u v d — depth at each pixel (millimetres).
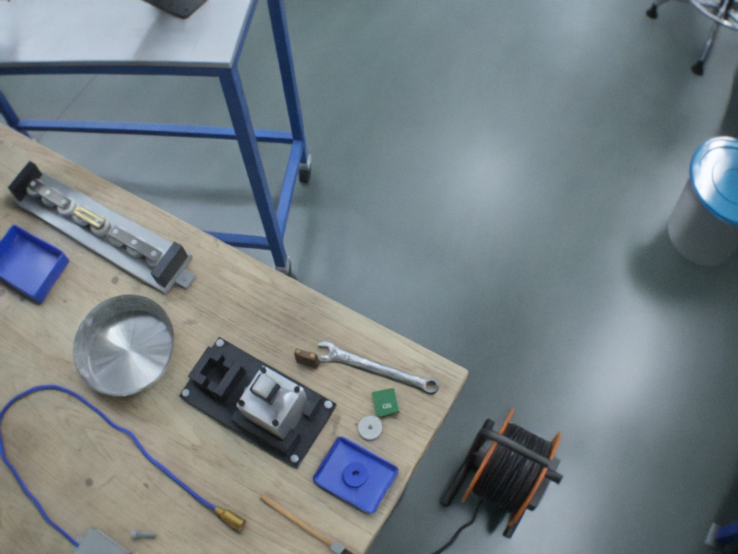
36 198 1125
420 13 2423
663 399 1819
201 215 2104
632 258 1997
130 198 1129
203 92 2304
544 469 1485
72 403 987
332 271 2011
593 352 1884
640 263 1989
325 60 2341
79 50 1248
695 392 1822
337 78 2305
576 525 1694
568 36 2364
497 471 1526
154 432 967
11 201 1139
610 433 1789
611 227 2041
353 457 942
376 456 929
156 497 928
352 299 1974
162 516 917
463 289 1975
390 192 2113
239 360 995
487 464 1536
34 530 908
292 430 931
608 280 1971
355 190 2120
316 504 920
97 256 1087
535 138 2180
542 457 1438
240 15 1260
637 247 2011
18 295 1063
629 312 1928
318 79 2306
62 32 1273
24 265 1082
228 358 965
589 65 2306
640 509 1700
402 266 2010
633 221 2048
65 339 1029
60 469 946
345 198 2109
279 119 2242
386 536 1705
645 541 1664
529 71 2297
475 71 2301
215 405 969
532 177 2120
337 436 958
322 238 2056
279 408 891
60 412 982
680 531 1668
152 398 988
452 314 1945
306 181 2102
